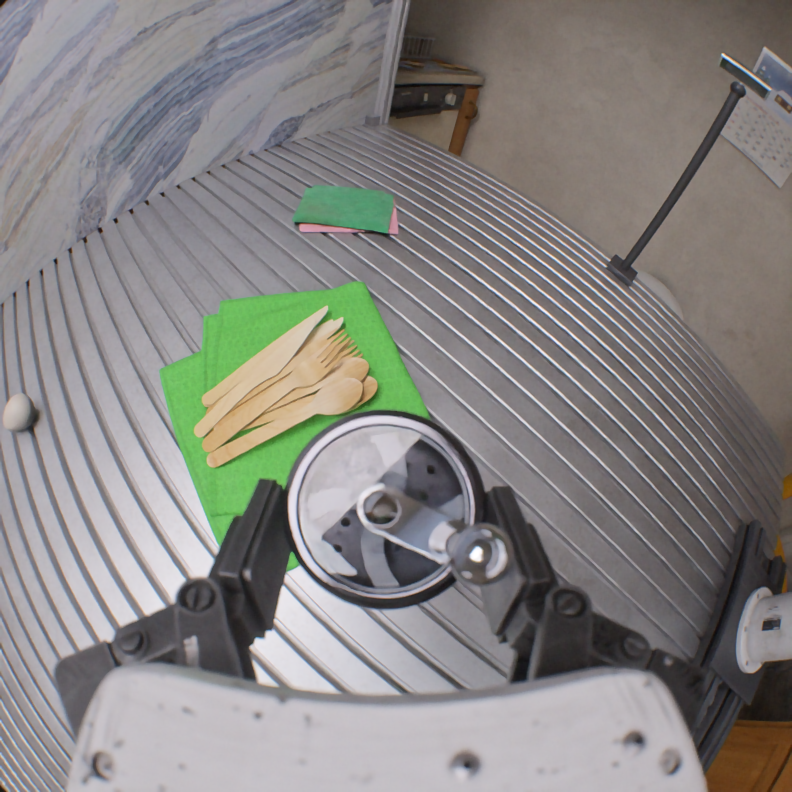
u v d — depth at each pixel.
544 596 0.076
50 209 0.333
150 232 0.448
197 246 0.441
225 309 0.386
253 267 0.433
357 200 0.516
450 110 1.113
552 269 0.533
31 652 0.153
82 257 0.407
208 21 0.288
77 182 0.347
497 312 0.457
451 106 1.088
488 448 0.361
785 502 1.012
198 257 0.431
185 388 0.330
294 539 0.096
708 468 0.397
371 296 0.447
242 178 0.557
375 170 0.609
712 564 0.324
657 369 0.470
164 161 0.463
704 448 0.414
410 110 0.956
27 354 0.311
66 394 0.314
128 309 0.373
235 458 0.300
